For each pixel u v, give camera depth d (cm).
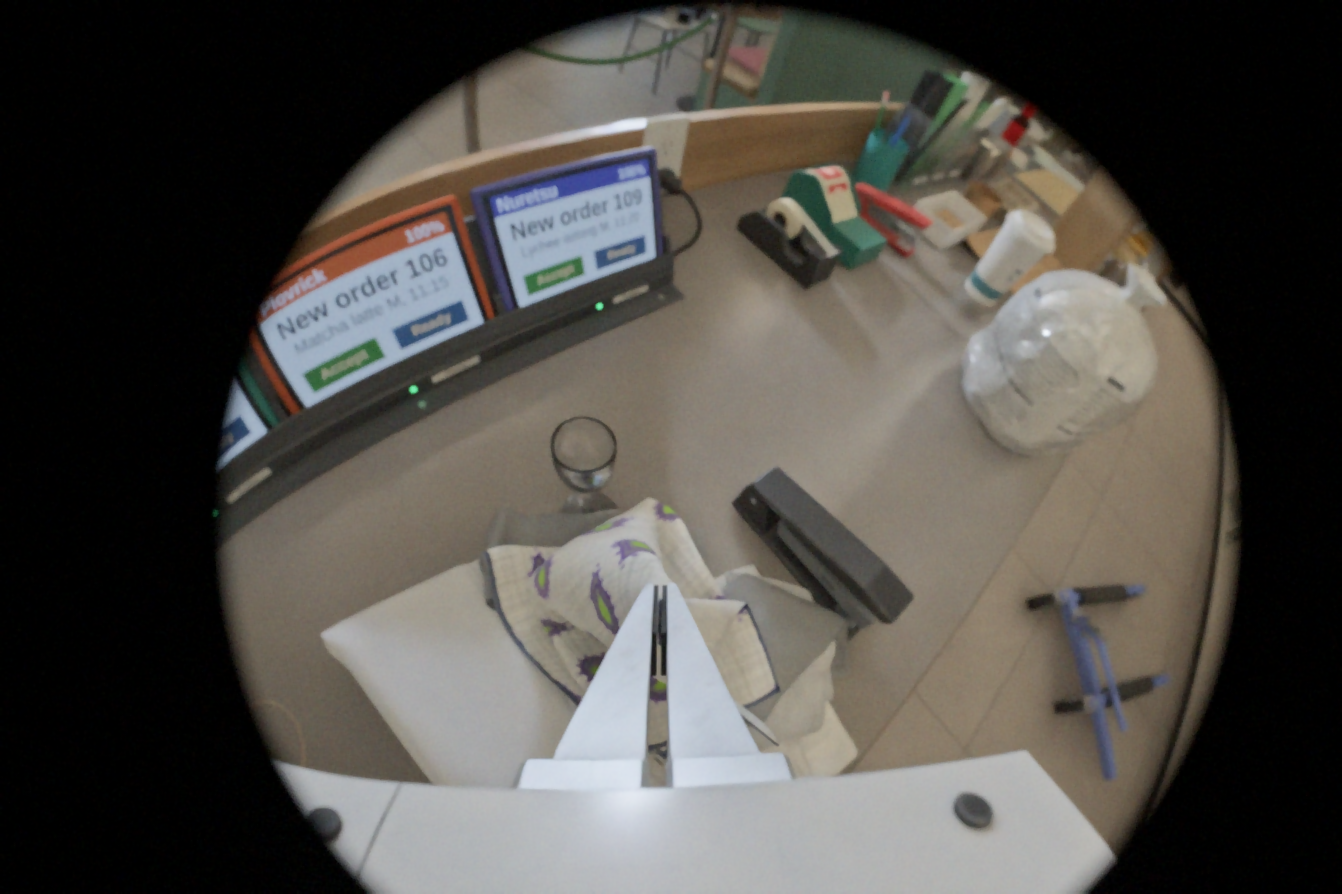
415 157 182.8
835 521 39.8
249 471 31.8
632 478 43.6
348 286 31.1
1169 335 341.2
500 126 206.6
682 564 37.7
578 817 5.9
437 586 31.3
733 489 46.1
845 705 40.1
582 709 10.1
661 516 39.9
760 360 54.4
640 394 47.8
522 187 36.4
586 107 232.4
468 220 35.8
